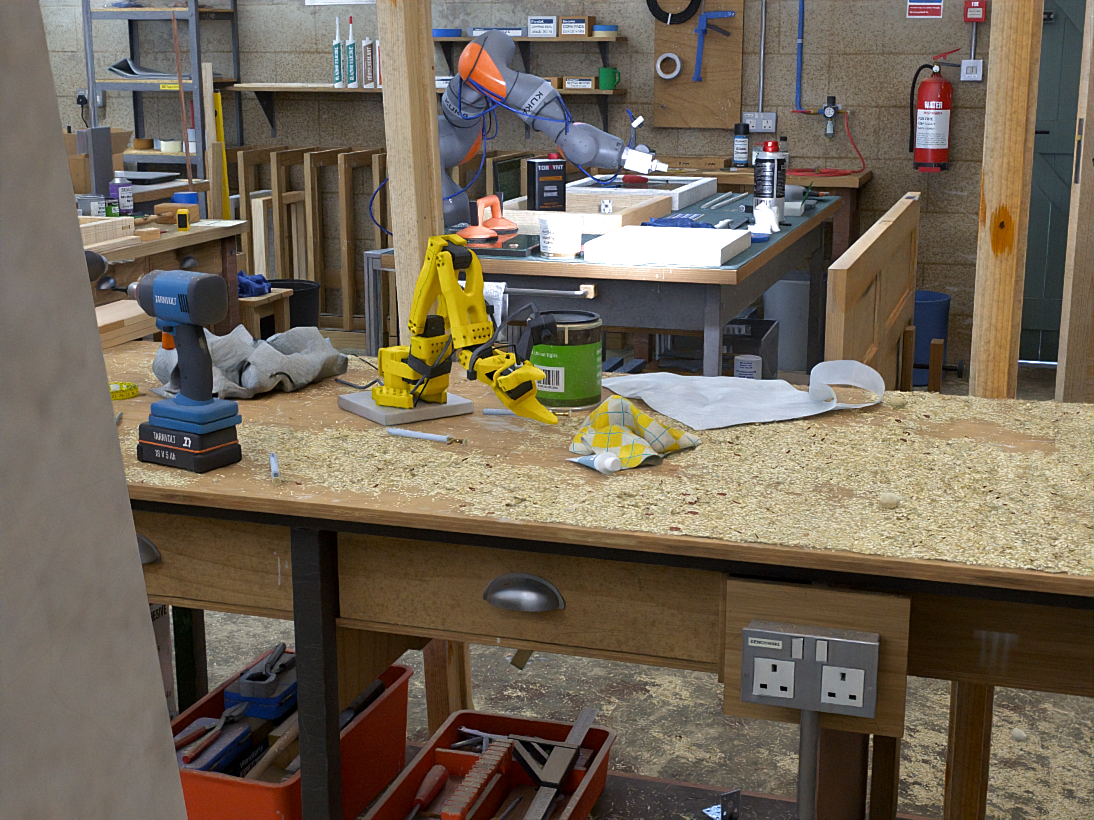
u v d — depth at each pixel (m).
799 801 1.717
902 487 1.843
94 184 5.522
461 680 2.864
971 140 6.623
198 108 7.283
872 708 1.647
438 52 7.273
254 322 5.652
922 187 6.731
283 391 2.361
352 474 1.905
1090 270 5.738
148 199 5.851
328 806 1.969
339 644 1.988
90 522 0.127
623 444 1.972
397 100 2.453
